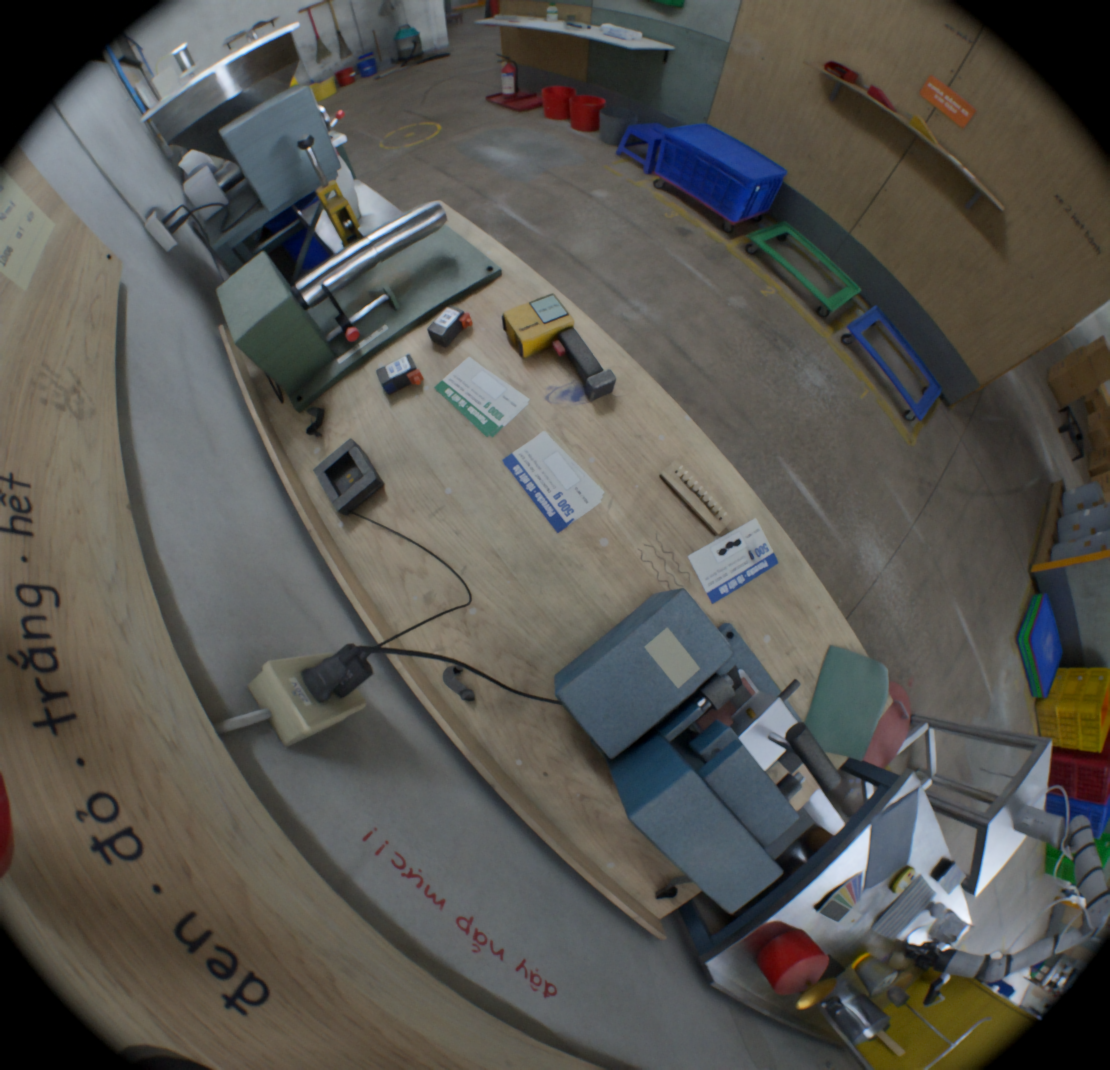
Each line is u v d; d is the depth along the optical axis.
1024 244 0.584
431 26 2.114
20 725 0.052
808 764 0.361
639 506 0.674
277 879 0.147
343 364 0.691
